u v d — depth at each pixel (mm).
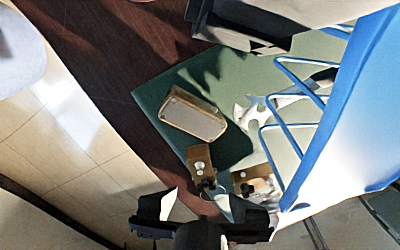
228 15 92
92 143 1206
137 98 279
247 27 104
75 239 1647
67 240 1559
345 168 149
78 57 231
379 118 111
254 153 367
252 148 359
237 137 340
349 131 117
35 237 1315
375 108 105
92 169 1339
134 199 1578
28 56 710
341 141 123
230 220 507
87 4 194
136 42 234
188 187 404
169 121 246
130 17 214
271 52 129
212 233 168
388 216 1427
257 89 291
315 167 140
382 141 130
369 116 109
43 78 907
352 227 1571
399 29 73
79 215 1699
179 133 322
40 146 1169
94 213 1682
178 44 243
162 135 321
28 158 1219
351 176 161
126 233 1945
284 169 407
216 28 105
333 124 112
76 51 226
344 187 175
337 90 105
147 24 222
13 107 973
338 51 261
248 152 363
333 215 1765
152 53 245
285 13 70
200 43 245
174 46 244
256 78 280
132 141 323
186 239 160
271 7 69
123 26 219
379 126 117
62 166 1298
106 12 205
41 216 1435
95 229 1878
